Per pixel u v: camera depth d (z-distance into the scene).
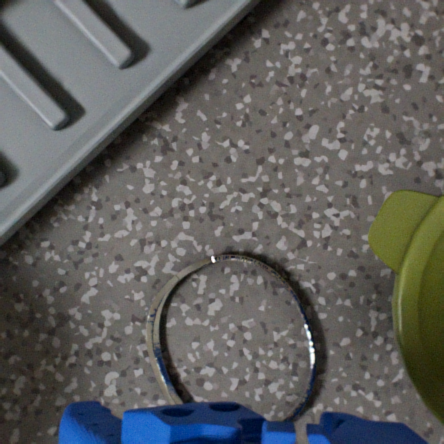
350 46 0.344
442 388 0.277
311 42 0.344
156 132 0.346
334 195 0.343
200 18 0.342
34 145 0.343
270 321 0.343
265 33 0.345
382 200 0.342
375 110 0.343
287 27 0.345
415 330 0.278
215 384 0.343
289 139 0.344
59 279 0.346
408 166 0.342
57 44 0.344
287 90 0.344
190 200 0.345
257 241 0.344
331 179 0.343
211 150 0.345
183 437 0.175
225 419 0.180
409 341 0.278
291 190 0.344
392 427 0.183
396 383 0.341
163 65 0.341
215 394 0.343
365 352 0.341
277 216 0.344
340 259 0.342
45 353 0.346
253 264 0.339
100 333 0.345
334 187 0.343
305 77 0.344
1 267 0.347
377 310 0.341
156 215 0.345
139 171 0.346
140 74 0.343
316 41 0.344
